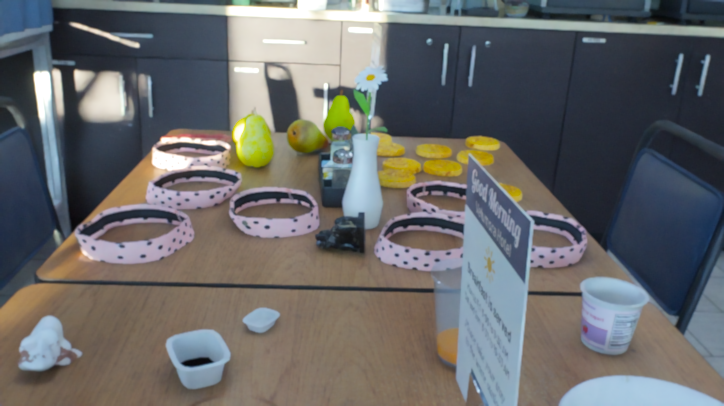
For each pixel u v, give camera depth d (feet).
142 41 8.061
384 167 4.182
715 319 7.696
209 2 7.939
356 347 2.268
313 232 3.203
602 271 2.935
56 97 8.252
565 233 3.283
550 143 8.682
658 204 3.989
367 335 2.344
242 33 8.072
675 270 3.685
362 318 2.454
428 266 2.845
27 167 4.077
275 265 2.842
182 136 4.635
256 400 1.973
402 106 8.446
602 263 3.016
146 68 8.172
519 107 8.505
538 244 3.190
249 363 2.151
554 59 8.314
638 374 2.193
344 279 2.747
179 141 4.343
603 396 1.871
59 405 1.911
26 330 2.274
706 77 8.460
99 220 3.061
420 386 2.076
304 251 2.991
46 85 7.733
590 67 8.364
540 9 8.306
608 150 8.743
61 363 2.079
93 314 2.394
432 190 3.775
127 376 2.055
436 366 2.183
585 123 8.607
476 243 1.167
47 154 8.010
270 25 8.052
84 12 7.924
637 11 8.310
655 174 4.101
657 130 4.250
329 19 8.119
